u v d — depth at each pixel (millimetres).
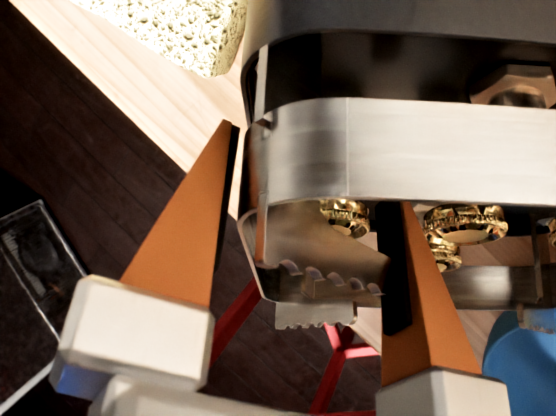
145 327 59
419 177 71
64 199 1593
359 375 1436
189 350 60
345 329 1352
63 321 1504
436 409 75
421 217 161
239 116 281
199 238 74
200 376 59
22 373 1321
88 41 298
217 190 81
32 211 1560
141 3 245
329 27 79
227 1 229
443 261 155
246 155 85
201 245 73
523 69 90
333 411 1522
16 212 1507
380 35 86
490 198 70
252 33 89
